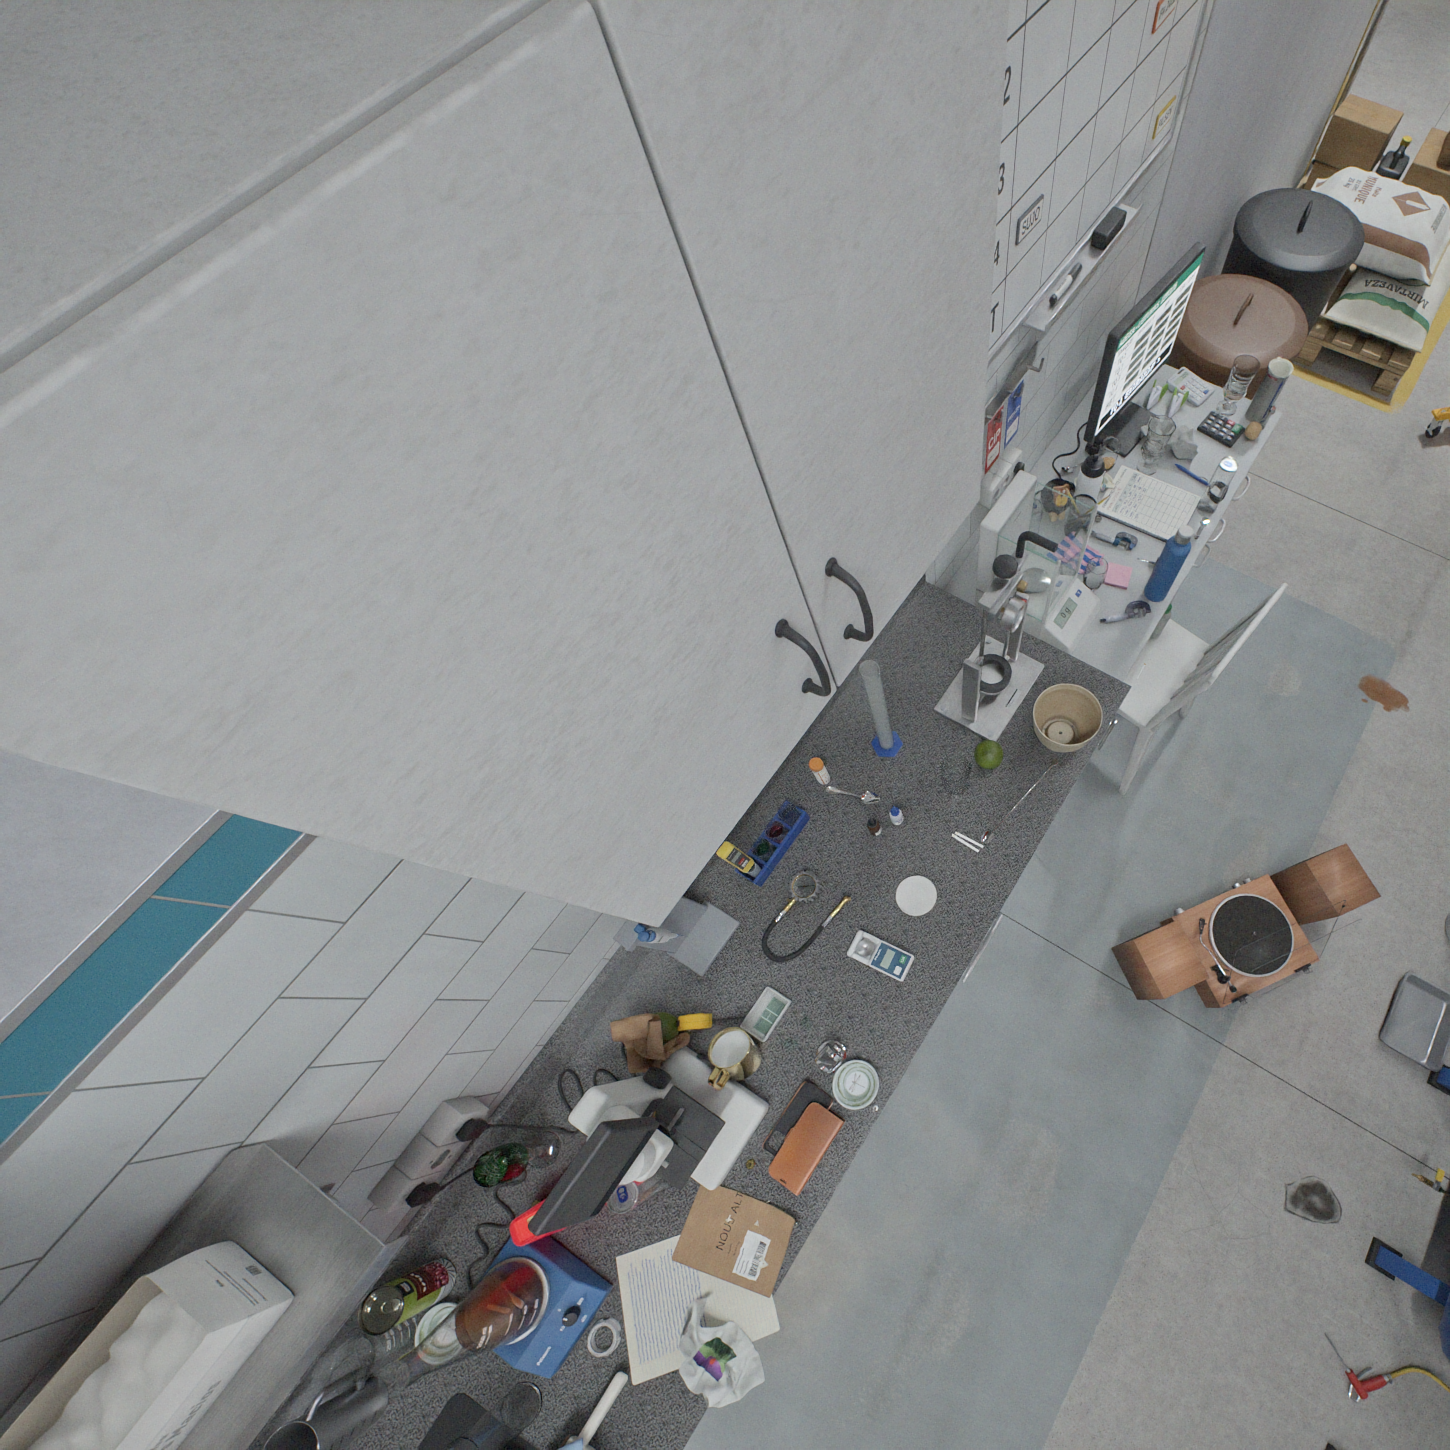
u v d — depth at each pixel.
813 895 1.240
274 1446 0.908
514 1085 1.085
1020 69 0.868
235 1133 0.664
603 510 0.363
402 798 0.345
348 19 0.234
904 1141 1.948
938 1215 1.887
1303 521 2.690
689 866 0.676
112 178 0.205
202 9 0.236
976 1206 1.895
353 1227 0.671
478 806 0.393
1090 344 1.723
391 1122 0.866
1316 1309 1.818
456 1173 1.043
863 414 0.534
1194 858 2.230
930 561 0.827
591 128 0.265
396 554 0.282
